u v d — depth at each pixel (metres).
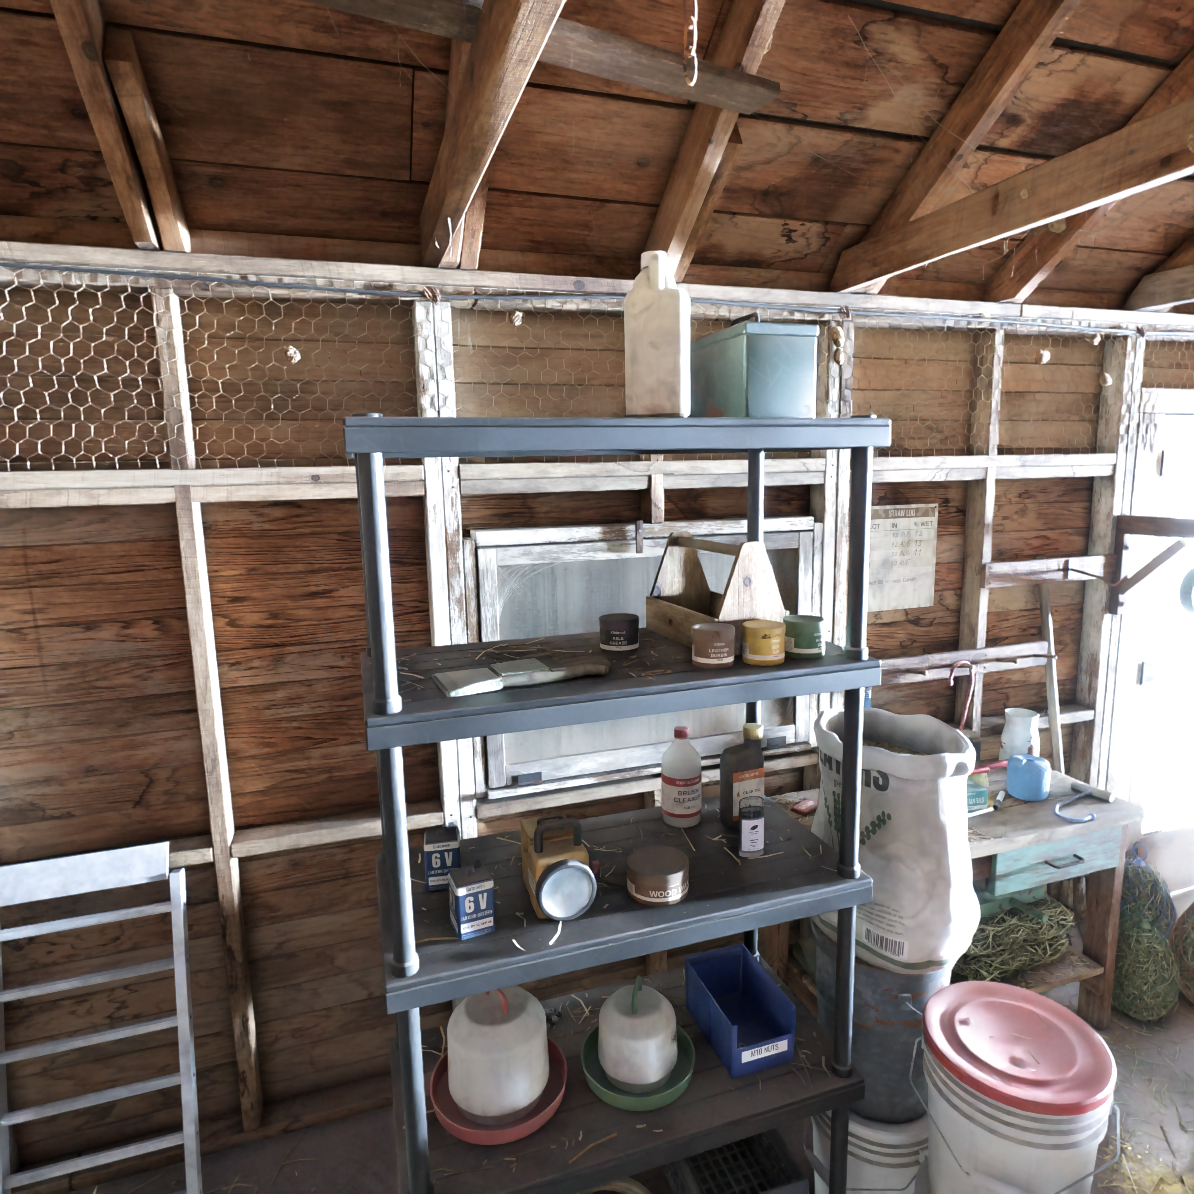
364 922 2.217
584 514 2.250
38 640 1.857
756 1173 1.823
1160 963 2.459
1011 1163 1.322
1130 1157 2.023
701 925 1.369
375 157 1.743
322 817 2.129
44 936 1.955
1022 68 1.714
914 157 2.034
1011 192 1.687
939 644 2.745
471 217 1.815
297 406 1.963
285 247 1.879
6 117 1.521
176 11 1.416
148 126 1.488
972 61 1.818
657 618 1.657
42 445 1.801
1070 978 2.398
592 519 2.261
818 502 2.433
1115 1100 2.204
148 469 1.877
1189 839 3.210
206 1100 2.147
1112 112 2.027
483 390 2.105
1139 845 3.114
